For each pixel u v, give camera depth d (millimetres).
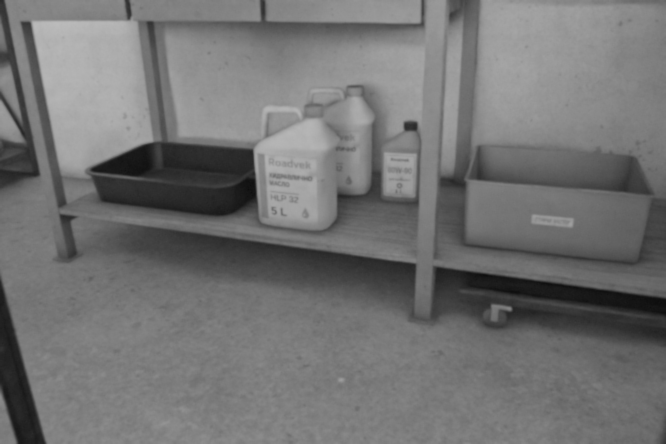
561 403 1179
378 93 1955
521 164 1630
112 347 1383
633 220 1309
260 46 2030
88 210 1716
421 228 1374
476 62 1816
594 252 1365
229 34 2051
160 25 2126
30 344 1397
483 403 1185
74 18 1462
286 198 1538
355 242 1486
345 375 1276
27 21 1554
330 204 1554
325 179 1506
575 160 1583
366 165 1759
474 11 1665
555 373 1266
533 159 1615
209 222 1619
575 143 1808
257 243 1893
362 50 1919
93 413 1175
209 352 1360
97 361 1334
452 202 1723
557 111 1791
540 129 1827
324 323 1463
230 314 1508
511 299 1385
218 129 2207
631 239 1327
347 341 1392
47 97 2420
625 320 1316
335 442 1095
